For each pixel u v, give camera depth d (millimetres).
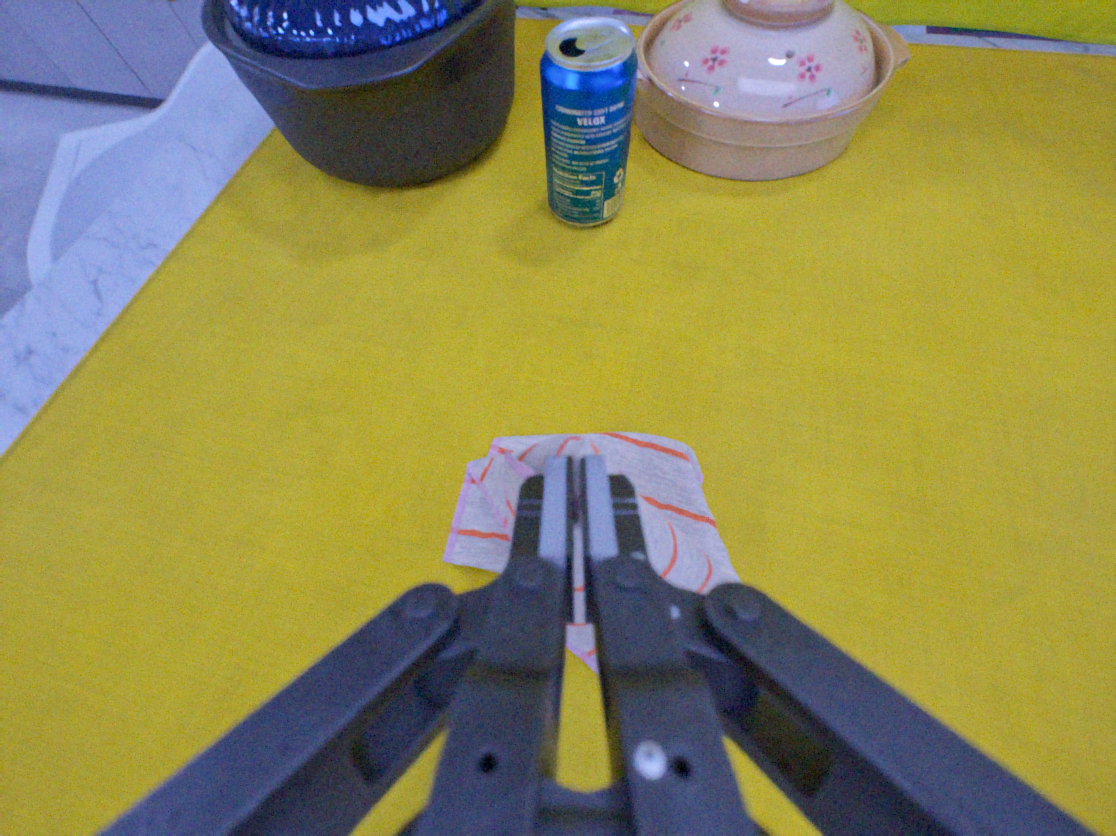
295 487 281
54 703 235
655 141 397
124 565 265
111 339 343
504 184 396
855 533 250
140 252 385
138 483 288
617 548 91
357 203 395
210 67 1320
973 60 437
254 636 244
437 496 273
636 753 51
